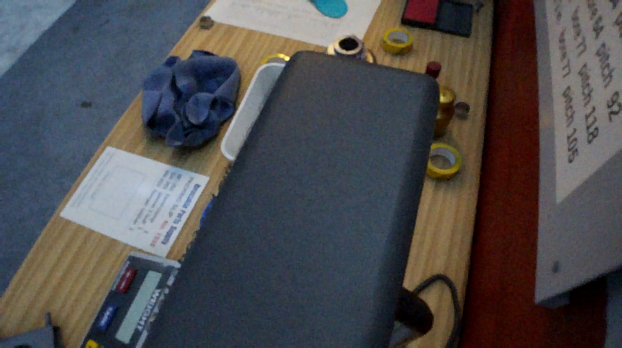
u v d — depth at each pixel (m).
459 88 0.657
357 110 0.120
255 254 0.096
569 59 0.297
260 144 0.114
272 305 0.089
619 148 0.198
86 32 2.212
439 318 0.457
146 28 2.194
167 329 0.087
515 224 0.385
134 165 0.591
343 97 0.123
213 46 0.735
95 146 1.737
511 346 0.309
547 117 0.321
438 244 0.508
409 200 0.104
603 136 0.219
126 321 0.401
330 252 0.096
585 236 0.213
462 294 0.471
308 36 0.741
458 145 0.592
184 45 0.741
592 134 0.233
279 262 0.095
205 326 0.087
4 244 1.481
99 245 0.521
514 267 0.356
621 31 0.218
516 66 0.528
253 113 0.610
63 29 2.247
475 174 0.564
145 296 0.411
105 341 0.398
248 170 0.110
